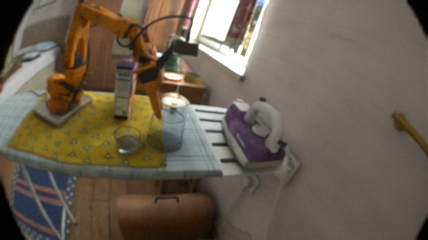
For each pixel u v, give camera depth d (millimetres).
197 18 1790
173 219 791
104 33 1690
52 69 1659
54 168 197
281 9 597
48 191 709
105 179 1090
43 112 255
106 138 308
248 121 455
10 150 125
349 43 356
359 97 346
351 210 330
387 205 233
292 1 537
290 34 566
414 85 182
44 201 624
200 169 333
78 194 866
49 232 478
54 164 198
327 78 439
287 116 585
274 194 606
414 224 112
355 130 357
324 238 382
